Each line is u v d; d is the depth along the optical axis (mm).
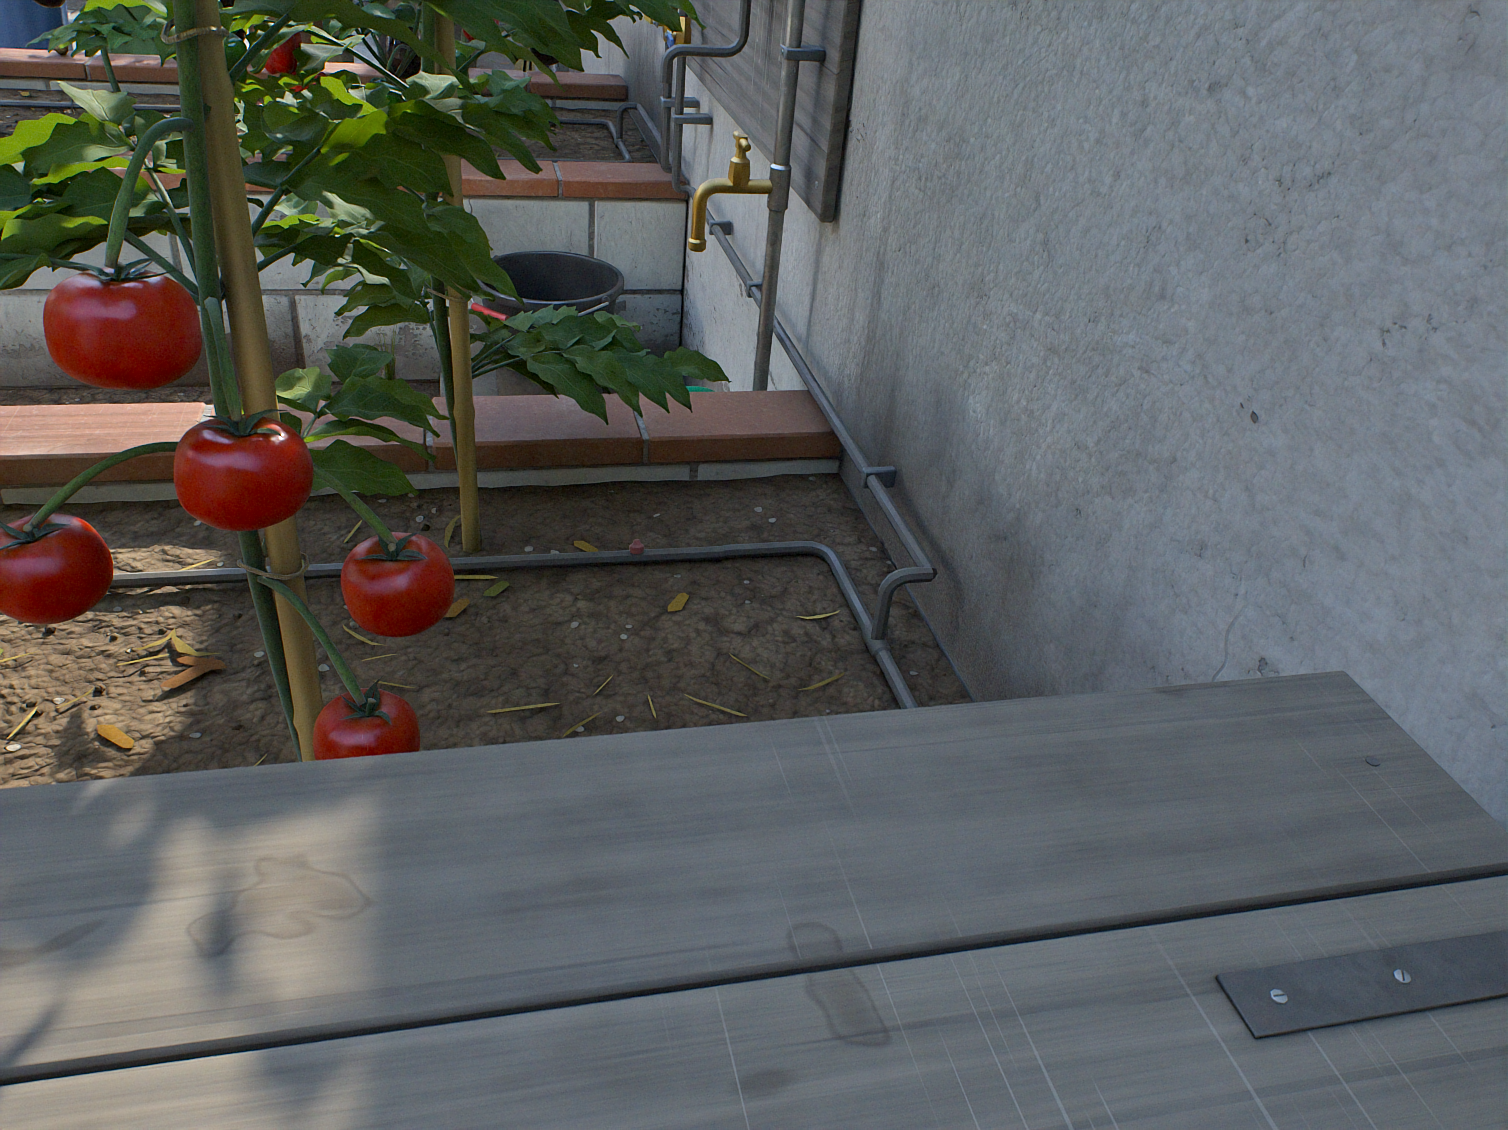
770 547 1370
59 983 358
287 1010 357
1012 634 1107
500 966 376
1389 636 655
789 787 455
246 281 655
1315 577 709
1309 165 693
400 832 419
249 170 707
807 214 1659
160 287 549
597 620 1251
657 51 2700
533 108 1241
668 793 447
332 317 2421
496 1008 365
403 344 2486
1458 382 599
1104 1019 379
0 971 359
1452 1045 382
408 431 1430
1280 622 742
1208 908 423
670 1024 364
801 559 1379
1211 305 791
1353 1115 358
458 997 365
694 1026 364
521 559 1305
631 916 397
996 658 1145
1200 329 804
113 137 690
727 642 1239
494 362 1289
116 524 1328
